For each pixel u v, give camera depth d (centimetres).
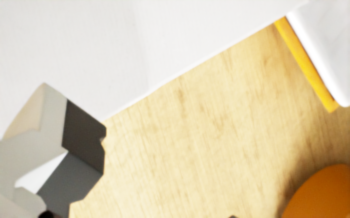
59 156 16.5
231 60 67.1
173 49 44.7
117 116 63.3
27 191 15.0
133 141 64.9
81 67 42.2
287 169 74.6
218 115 68.4
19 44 40.0
